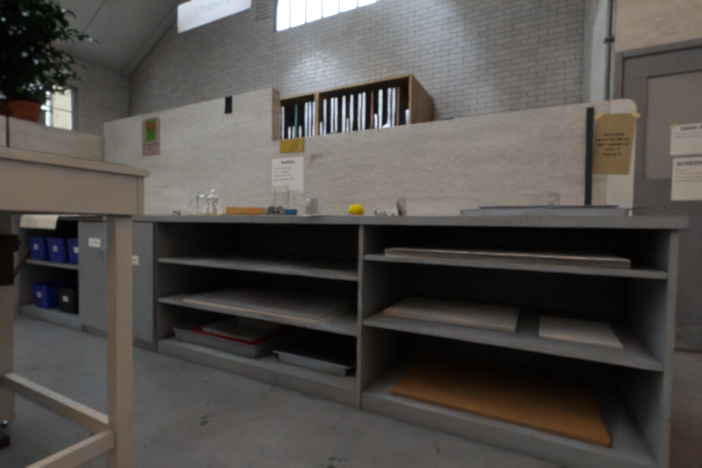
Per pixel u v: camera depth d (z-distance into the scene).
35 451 1.339
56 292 3.195
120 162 3.742
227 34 8.149
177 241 2.480
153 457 1.316
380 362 1.881
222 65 8.240
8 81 3.330
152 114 3.484
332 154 2.560
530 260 1.361
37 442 1.393
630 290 1.618
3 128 3.152
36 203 0.896
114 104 9.544
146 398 1.756
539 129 1.955
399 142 2.326
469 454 1.363
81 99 8.860
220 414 1.620
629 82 2.687
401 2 6.237
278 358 2.092
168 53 9.100
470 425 1.453
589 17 4.435
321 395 1.783
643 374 1.382
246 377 2.013
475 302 2.100
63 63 3.631
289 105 6.401
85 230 2.702
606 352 1.280
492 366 1.977
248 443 1.409
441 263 1.494
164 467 1.263
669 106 2.595
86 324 2.723
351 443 1.420
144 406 1.679
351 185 2.494
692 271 2.544
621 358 1.222
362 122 5.430
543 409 1.515
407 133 2.300
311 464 1.291
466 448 1.400
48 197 0.918
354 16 6.661
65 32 4.028
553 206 1.549
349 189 2.502
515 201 2.017
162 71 9.222
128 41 8.924
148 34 8.974
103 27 8.358
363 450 1.377
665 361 1.160
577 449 1.283
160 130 3.433
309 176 2.655
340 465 1.288
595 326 1.583
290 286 2.738
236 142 2.984
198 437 1.443
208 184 3.147
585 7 4.943
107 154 3.848
